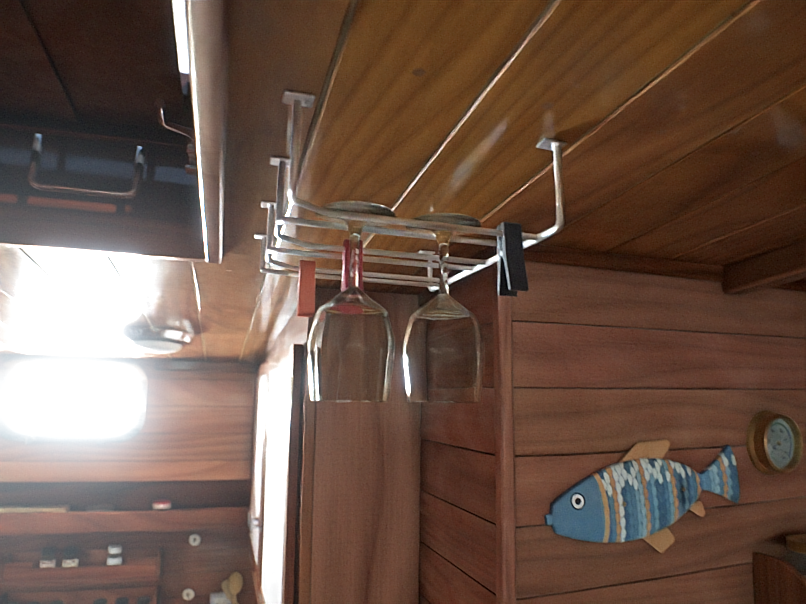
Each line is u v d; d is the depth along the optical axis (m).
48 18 0.455
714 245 0.753
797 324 0.904
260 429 1.602
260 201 0.596
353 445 0.922
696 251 0.778
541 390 0.718
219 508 1.862
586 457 0.724
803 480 0.851
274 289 0.962
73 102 0.595
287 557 0.886
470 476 0.768
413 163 0.517
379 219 0.453
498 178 0.550
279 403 1.142
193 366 1.889
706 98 0.413
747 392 0.839
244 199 0.590
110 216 0.721
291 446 0.918
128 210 0.730
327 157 0.503
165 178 0.753
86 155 0.723
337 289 0.957
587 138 0.473
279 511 1.032
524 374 0.713
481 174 0.541
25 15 0.442
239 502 2.028
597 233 0.706
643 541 0.732
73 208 0.708
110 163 0.732
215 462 1.878
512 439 0.686
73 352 1.677
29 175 0.644
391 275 0.673
